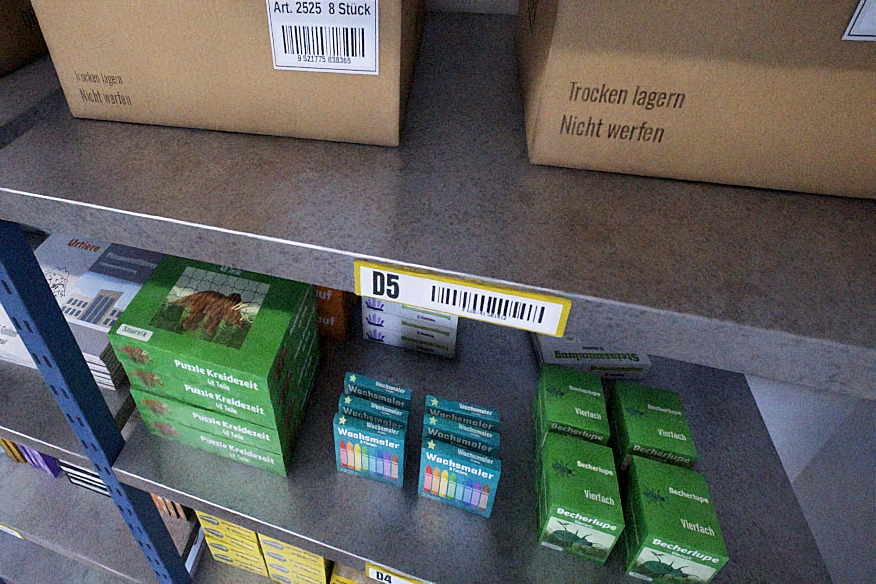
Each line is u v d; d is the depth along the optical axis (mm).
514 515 586
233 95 431
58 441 691
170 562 841
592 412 586
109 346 723
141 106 464
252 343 562
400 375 739
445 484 577
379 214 350
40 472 1095
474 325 801
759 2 291
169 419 649
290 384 615
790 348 259
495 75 514
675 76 324
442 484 579
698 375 710
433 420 578
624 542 544
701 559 481
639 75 330
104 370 725
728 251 302
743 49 305
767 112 319
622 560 545
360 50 378
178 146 440
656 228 322
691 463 547
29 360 774
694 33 308
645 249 308
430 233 331
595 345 721
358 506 603
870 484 781
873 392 257
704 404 676
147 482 644
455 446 553
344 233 336
